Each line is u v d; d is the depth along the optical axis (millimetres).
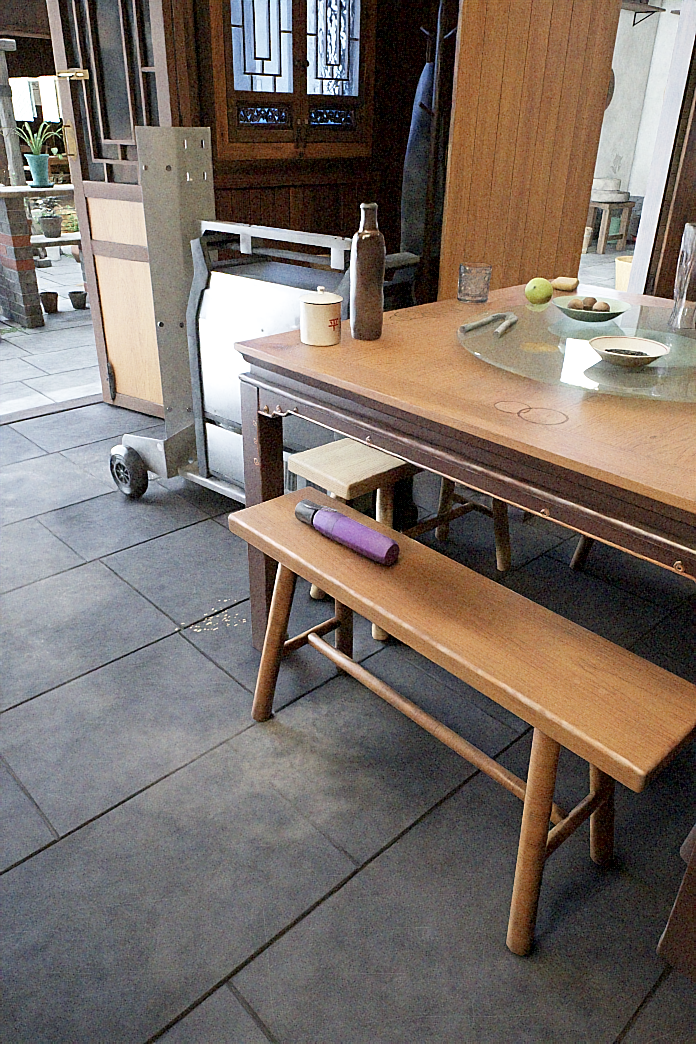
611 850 1334
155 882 1306
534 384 1323
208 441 2379
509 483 1124
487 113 3112
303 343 1535
